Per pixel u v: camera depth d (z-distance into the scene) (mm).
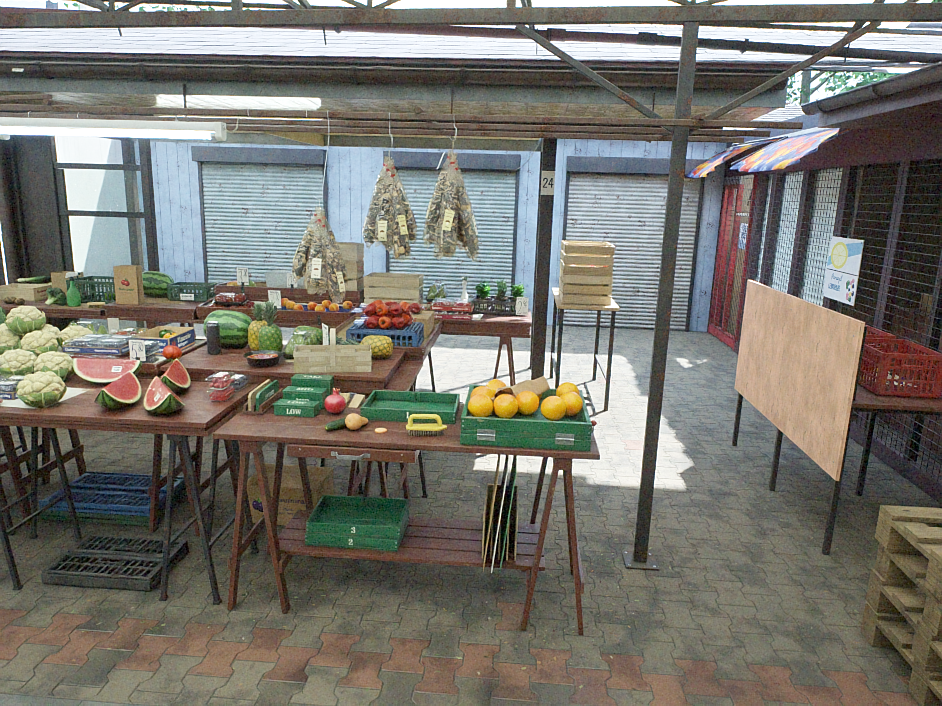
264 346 3480
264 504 2781
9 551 2968
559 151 9018
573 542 2716
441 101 4224
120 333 3683
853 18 2719
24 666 2535
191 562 3268
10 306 4933
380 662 2614
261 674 2532
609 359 5682
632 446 4973
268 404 3008
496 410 2747
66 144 8035
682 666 2646
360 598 3020
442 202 2921
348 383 3233
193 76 3990
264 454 4617
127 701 2379
